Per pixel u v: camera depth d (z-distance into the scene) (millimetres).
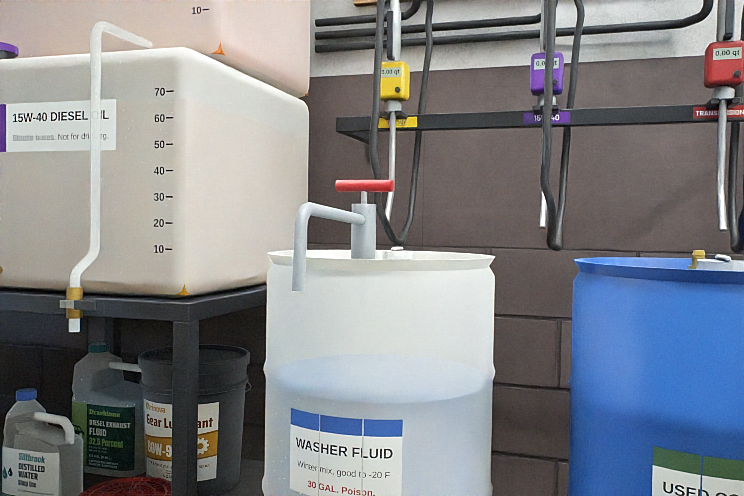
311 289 1214
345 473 1192
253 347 2229
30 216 1553
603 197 1897
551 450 1951
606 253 1895
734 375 1005
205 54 1582
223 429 1849
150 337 2347
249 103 1685
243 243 1672
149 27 1611
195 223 1465
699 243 1827
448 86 2022
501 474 1995
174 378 1425
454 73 2015
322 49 2100
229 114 1592
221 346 2075
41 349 2491
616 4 1877
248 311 2232
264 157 1771
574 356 1249
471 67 2000
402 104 2065
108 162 1487
